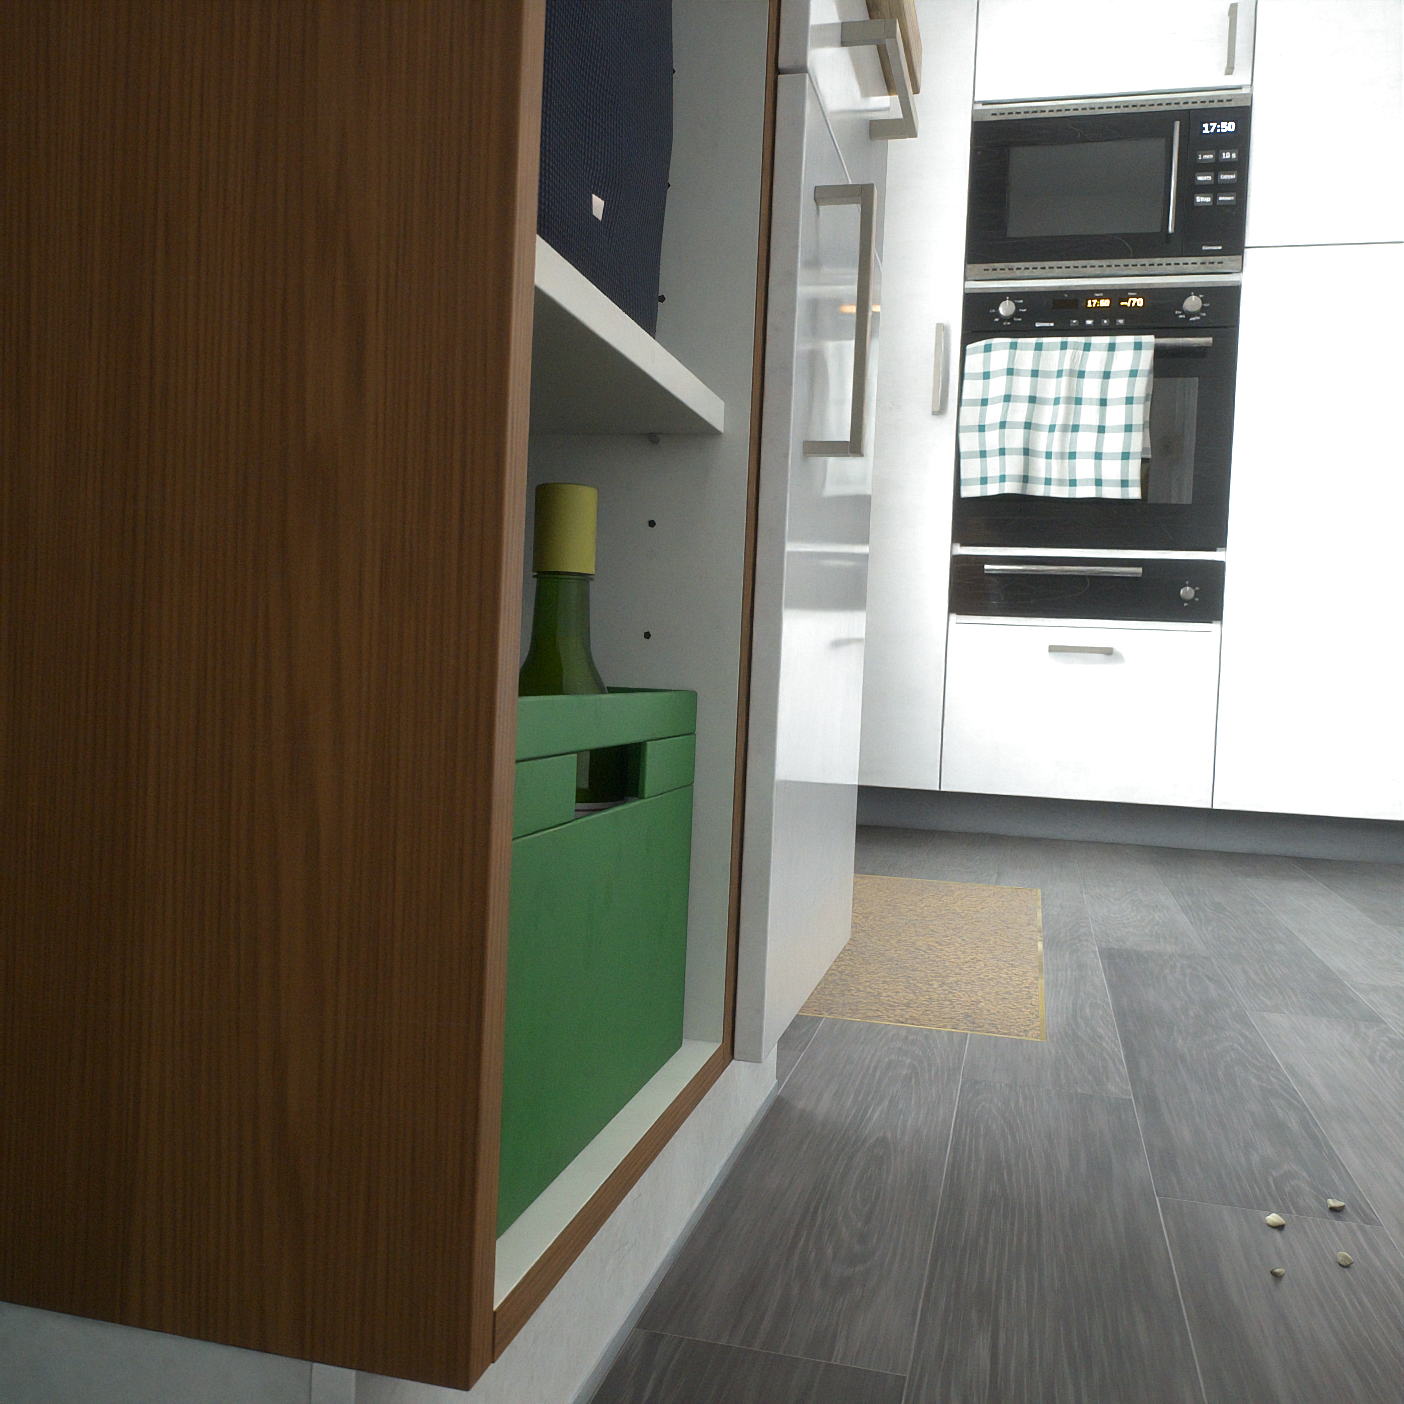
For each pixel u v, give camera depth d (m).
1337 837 2.898
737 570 0.734
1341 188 2.810
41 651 0.444
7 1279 0.451
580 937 0.549
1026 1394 0.677
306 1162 0.422
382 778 0.413
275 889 0.423
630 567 0.749
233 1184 0.429
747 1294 0.772
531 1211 0.504
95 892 0.440
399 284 0.409
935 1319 0.752
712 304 0.735
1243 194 2.847
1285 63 2.833
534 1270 0.459
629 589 0.749
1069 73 2.943
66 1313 0.446
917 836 2.984
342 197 0.413
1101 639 2.947
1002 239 2.974
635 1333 0.721
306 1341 0.423
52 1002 0.445
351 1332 0.419
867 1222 0.880
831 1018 1.392
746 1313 0.749
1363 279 2.802
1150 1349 0.729
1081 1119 1.106
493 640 0.403
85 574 0.439
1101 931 1.944
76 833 0.441
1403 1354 0.736
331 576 0.416
